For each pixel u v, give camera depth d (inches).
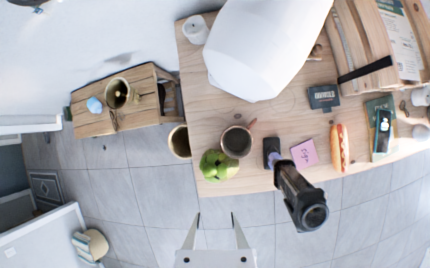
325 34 17.49
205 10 20.48
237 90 6.62
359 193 42.36
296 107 18.93
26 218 65.85
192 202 52.95
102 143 58.56
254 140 20.07
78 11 13.80
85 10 14.17
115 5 15.36
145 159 55.18
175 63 39.34
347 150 16.35
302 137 18.97
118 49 26.21
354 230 42.71
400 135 15.73
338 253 43.98
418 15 7.11
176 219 54.45
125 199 58.04
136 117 35.40
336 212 44.22
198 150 21.38
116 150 57.36
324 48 17.70
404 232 36.61
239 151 19.64
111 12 16.34
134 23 20.16
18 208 62.25
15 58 15.19
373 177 41.08
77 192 63.87
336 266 44.06
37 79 25.07
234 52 5.44
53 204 69.88
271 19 4.85
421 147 14.57
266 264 49.42
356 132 17.46
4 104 27.89
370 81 11.64
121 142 56.71
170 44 29.16
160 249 56.81
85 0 12.65
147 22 20.76
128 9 16.85
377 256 39.77
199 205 52.57
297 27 4.99
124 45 25.46
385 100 15.67
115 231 60.68
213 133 20.92
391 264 37.31
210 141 21.04
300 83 18.66
